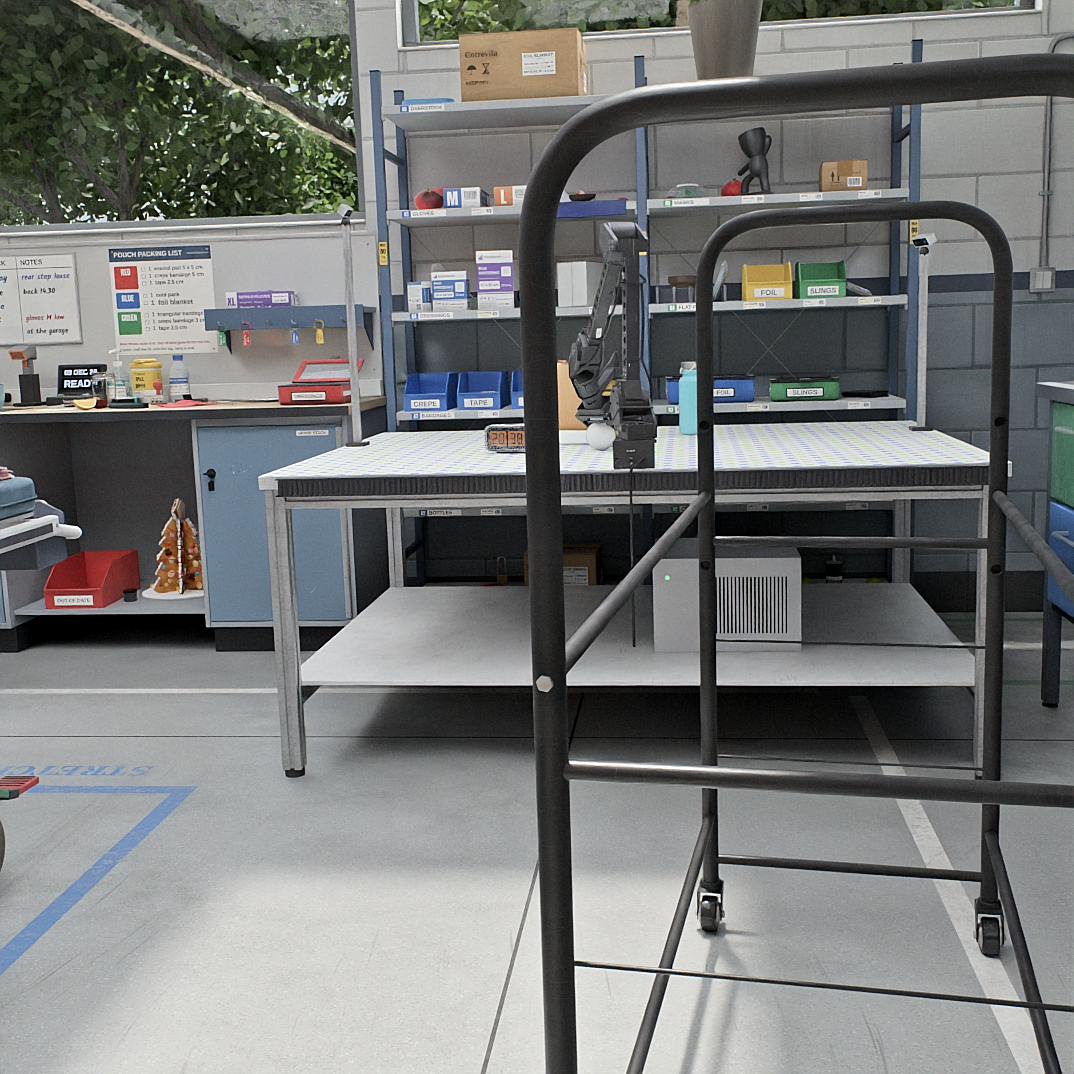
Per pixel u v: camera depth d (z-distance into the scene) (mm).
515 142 4694
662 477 2957
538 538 1065
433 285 4445
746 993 2115
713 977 1103
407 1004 2113
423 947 2307
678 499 2998
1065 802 1004
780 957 2231
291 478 3059
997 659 2153
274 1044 2008
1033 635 4413
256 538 4414
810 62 4543
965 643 4333
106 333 4933
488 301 4422
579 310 4339
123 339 4925
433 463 3278
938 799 1028
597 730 3517
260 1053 1985
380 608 4050
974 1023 2007
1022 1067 1887
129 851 2786
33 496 2811
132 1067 1959
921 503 4740
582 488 2982
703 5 4248
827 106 965
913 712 3592
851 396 4470
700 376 2196
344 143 10780
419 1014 2081
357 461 3393
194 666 4350
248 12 10507
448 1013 2081
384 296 4401
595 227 4712
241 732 3602
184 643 4686
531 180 1023
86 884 2624
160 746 3502
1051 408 3491
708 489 2223
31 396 4875
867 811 2879
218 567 4445
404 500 3072
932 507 4738
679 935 1868
